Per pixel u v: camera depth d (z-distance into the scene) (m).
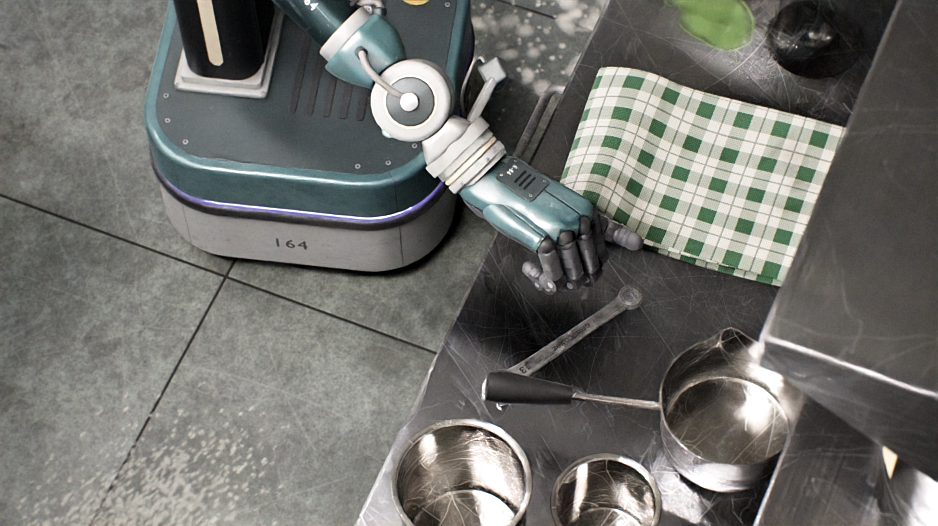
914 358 1.053
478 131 2.006
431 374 2.077
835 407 1.097
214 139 2.959
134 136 3.260
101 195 3.211
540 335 2.094
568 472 1.925
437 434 1.923
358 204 2.953
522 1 3.360
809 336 1.060
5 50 3.342
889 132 1.115
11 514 2.968
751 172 2.168
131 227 3.183
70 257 3.161
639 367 2.075
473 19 3.346
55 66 3.325
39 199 3.211
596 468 1.943
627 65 2.243
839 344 1.057
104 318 3.111
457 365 2.081
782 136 2.188
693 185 2.163
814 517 1.385
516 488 1.960
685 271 2.124
